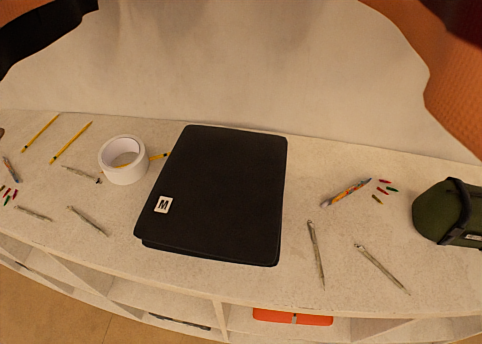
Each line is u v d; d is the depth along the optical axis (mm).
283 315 644
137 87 594
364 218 456
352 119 558
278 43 466
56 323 933
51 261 732
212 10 438
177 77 559
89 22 478
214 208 410
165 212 401
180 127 629
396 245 415
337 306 348
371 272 383
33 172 519
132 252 404
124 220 446
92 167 533
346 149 586
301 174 530
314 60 478
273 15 428
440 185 395
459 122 59
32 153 563
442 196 383
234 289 369
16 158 550
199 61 522
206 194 429
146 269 385
